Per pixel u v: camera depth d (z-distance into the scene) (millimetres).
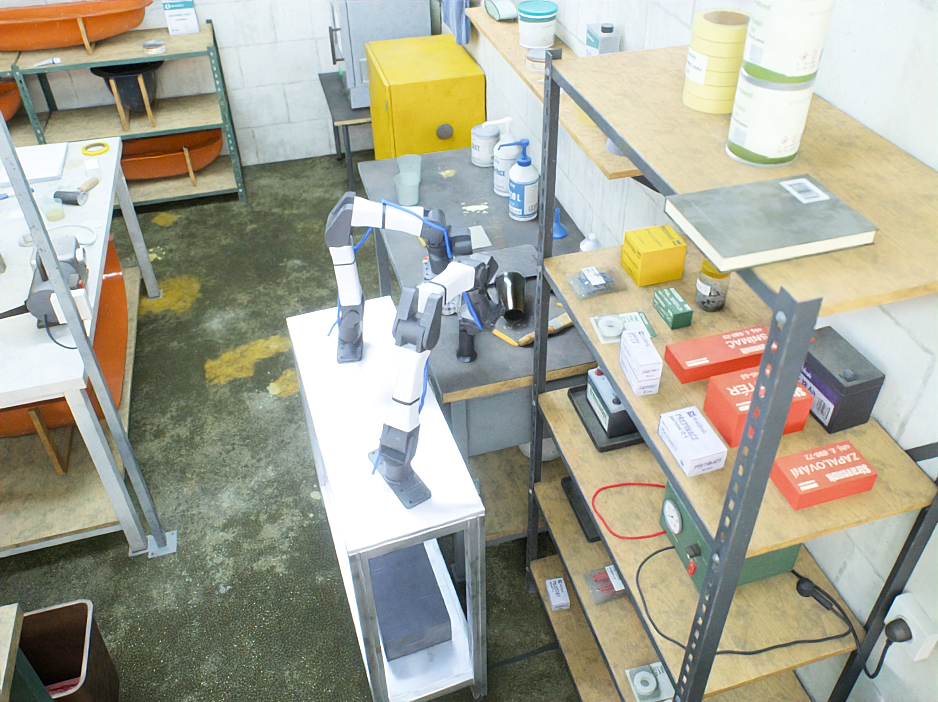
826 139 1319
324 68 4812
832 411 1416
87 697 2074
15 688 1723
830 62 1433
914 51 1246
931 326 1311
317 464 2743
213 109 4495
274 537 2804
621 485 1899
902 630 1441
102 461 2490
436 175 3088
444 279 1850
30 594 2628
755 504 1160
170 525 2845
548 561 2587
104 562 2724
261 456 3102
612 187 2466
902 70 1276
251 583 2659
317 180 4863
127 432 2993
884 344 1426
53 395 2311
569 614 2438
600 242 2416
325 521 2858
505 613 2571
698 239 1058
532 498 2358
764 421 1050
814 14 1103
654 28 2034
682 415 1416
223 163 4828
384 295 3491
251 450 3127
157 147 4643
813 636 1597
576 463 1957
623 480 1915
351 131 5092
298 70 4773
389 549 1806
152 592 2633
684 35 1900
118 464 2851
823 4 1098
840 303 968
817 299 941
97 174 3216
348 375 2207
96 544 2782
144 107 4339
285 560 2730
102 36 4093
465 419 2248
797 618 1628
